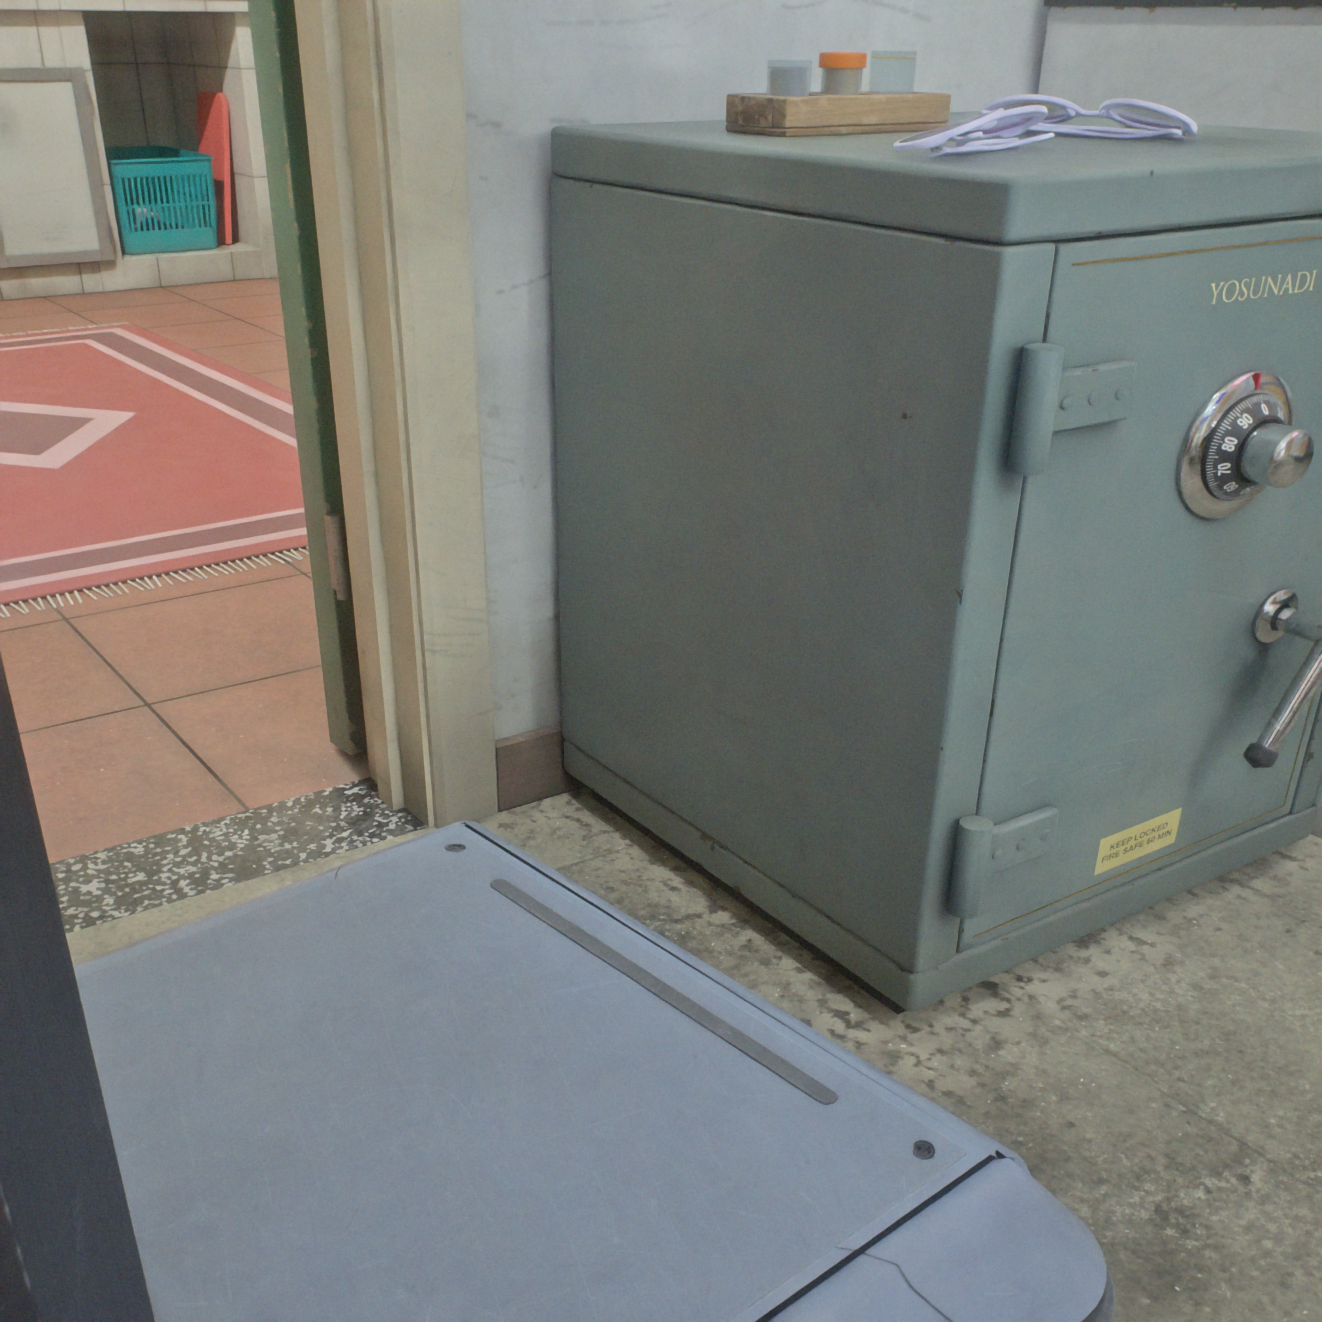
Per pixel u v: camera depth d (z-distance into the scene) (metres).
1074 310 0.839
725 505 1.058
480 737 1.317
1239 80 1.198
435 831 0.872
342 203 1.106
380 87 1.038
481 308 1.155
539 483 1.253
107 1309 0.430
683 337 1.043
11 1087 0.366
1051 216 0.796
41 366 3.062
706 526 1.084
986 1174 0.614
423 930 0.770
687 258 1.014
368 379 1.177
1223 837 1.196
